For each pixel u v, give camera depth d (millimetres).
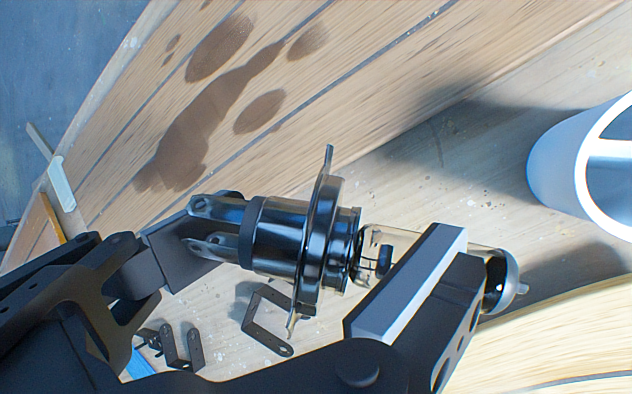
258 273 89
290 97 265
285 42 253
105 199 439
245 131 296
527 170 201
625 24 170
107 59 1451
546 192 171
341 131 250
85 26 1487
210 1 279
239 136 302
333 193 72
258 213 83
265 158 293
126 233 100
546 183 165
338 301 329
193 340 443
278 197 87
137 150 381
